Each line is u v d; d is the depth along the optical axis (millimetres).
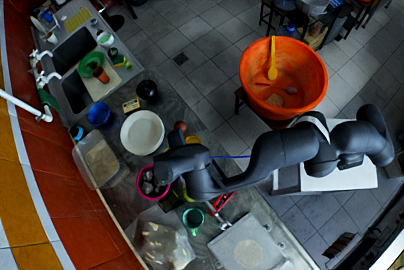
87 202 908
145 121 1109
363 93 1899
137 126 1108
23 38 1299
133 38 2536
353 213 1597
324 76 1239
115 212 1028
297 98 1556
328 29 1900
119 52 1333
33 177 663
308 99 1436
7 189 509
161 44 2430
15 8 1437
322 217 1643
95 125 1123
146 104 1181
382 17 2145
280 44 1414
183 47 2367
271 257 844
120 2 2803
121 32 2609
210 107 2099
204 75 2215
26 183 608
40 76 1035
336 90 1956
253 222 904
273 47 1412
